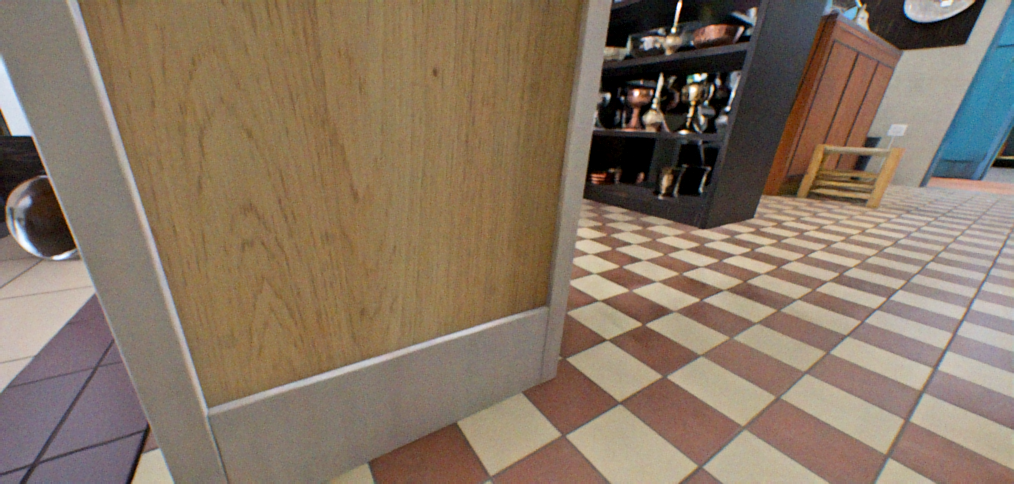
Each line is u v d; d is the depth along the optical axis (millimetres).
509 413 413
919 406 450
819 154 1888
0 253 792
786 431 404
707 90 1221
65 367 452
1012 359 558
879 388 480
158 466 335
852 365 527
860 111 2287
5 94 716
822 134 2063
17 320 547
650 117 1342
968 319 680
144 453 347
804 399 454
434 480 332
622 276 815
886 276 880
